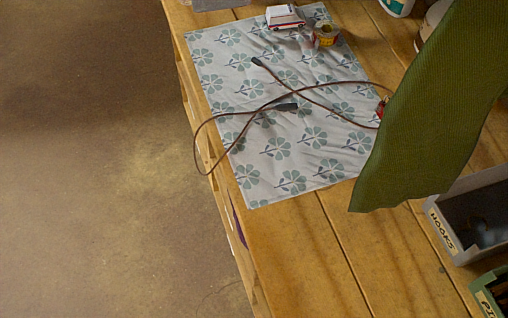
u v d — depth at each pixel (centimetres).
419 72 33.4
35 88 188.0
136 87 188.8
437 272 64.5
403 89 34.9
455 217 68.4
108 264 151.2
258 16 89.8
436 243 66.7
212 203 162.8
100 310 143.8
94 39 202.2
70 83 189.5
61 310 143.6
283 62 83.9
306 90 80.6
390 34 87.9
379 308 61.9
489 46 32.4
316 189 70.9
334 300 62.4
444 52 32.1
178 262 151.8
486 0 29.1
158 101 185.3
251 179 71.6
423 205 68.6
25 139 175.4
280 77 82.1
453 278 64.1
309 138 75.6
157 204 162.3
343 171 72.5
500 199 70.0
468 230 66.9
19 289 146.8
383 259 65.4
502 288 62.1
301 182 71.4
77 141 175.3
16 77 190.8
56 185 165.7
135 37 203.1
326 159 73.6
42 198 163.0
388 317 61.4
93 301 145.1
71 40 201.7
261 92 80.3
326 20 86.0
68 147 173.9
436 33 30.8
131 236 156.2
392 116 37.7
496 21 30.6
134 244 154.8
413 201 70.1
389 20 89.8
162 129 178.5
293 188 70.9
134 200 163.0
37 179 166.8
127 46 200.3
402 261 65.3
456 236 62.9
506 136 76.3
